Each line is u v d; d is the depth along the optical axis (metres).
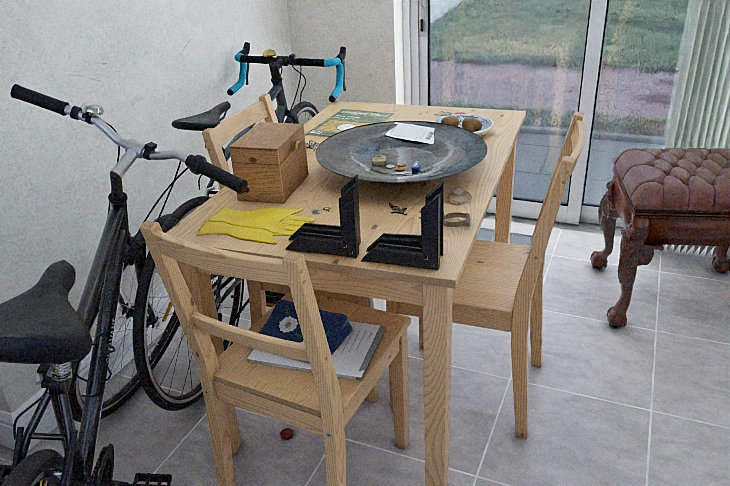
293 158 1.761
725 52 2.415
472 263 1.971
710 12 2.367
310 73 3.126
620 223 3.050
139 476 1.712
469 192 1.730
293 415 1.494
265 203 1.730
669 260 2.789
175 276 1.386
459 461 1.875
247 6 2.720
